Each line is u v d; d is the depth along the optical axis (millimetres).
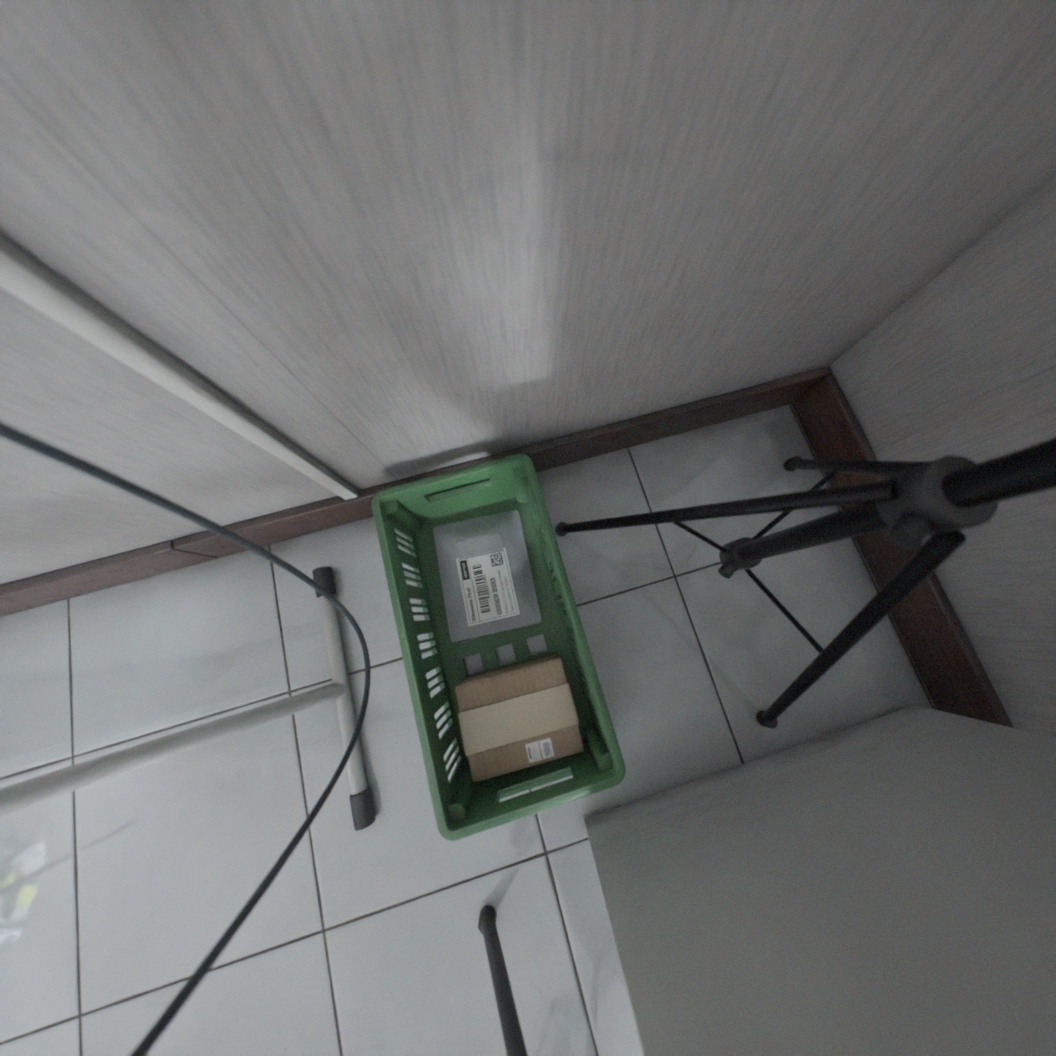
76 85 145
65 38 135
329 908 507
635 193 248
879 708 572
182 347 260
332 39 152
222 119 164
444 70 169
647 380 484
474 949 500
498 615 559
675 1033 251
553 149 211
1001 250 388
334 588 585
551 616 582
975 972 236
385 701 563
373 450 456
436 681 570
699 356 464
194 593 593
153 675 566
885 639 594
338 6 145
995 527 454
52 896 505
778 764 519
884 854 336
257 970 491
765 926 304
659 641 588
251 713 462
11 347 229
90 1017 478
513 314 316
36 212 176
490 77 176
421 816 532
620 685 573
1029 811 336
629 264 301
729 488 644
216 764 542
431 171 204
